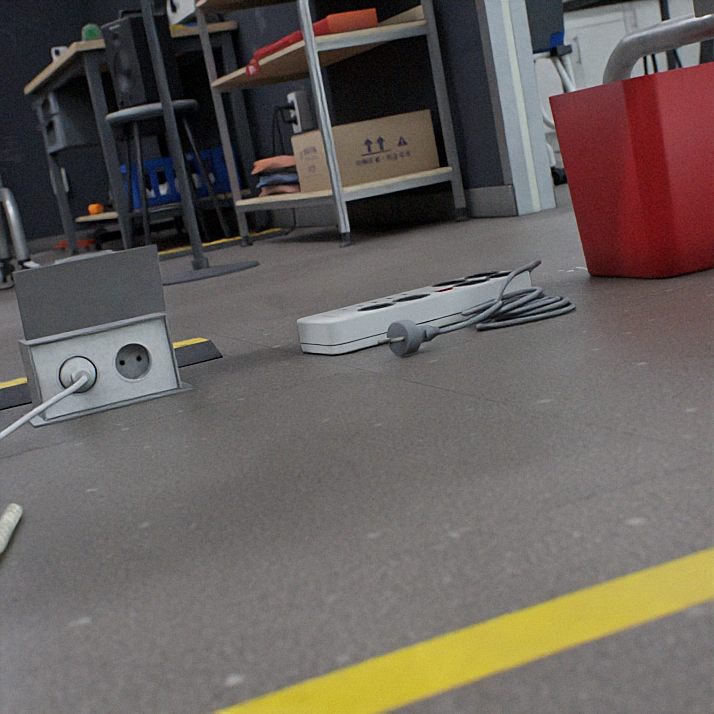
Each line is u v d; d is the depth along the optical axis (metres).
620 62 1.843
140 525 0.867
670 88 1.511
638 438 0.849
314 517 0.805
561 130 1.670
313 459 0.963
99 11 6.834
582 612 0.573
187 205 3.064
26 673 0.631
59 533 0.888
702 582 0.582
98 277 1.349
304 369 1.392
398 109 3.591
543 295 1.476
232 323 1.961
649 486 0.740
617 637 0.540
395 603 0.628
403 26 3.169
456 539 0.708
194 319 2.124
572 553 0.652
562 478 0.788
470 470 0.847
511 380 1.119
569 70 3.922
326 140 3.122
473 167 3.247
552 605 0.587
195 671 0.590
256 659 0.590
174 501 0.915
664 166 1.524
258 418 1.164
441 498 0.794
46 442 1.247
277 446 1.032
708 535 0.642
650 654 0.518
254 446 1.048
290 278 2.559
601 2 6.271
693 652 0.513
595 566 0.627
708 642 0.520
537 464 0.831
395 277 2.189
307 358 1.467
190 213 3.067
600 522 0.692
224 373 1.472
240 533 0.801
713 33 1.648
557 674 0.515
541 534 0.690
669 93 1.512
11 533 0.914
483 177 3.209
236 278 2.814
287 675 0.565
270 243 3.913
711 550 0.620
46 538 0.881
